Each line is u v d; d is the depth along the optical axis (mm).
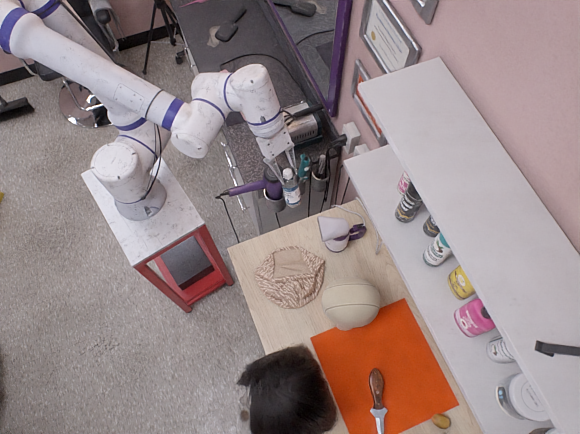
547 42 684
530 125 781
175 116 1092
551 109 723
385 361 1500
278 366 1134
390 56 1162
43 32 1033
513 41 749
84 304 2470
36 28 1030
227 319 2434
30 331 2411
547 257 773
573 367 699
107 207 1701
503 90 814
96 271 2548
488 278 758
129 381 2305
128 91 1069
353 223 1712
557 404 677
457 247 782
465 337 1030
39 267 2559
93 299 2482
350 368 1491
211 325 2421
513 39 747
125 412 2245
